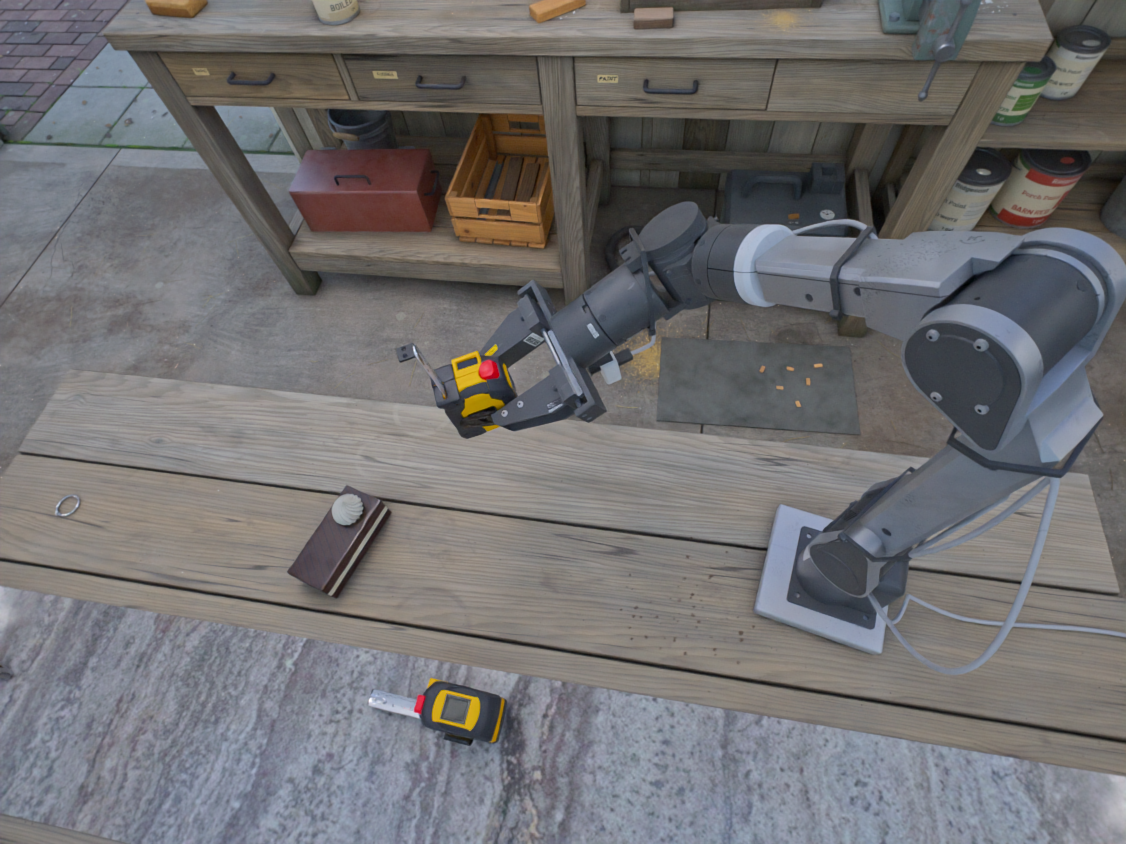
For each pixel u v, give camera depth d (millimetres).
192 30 1292
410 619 690
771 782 584
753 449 757
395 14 1255
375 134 1925
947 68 1124
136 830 609
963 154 1262
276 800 612
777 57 1137
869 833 559
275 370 1941
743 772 590
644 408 1762
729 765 594
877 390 1728
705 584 682
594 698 633
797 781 583
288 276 2010
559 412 550
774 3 1143
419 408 827
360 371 1912
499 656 662
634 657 650
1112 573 652
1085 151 1676
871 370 1761
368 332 1986
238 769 628
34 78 2931
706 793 584
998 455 344
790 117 1255
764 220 1764
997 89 1140
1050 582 653
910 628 642
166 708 663
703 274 461
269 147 2520
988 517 692
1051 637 627
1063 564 660
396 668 664
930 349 311
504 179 1966
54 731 661
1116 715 589
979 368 295
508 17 1214
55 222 2390
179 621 709
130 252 2269
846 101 1207
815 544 543
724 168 2022
